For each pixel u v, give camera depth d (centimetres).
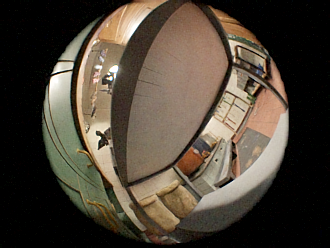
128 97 8.5
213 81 24.1
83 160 13.6
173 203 43.2
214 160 89.6
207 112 38.4
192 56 12.6
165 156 38.0
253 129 73.8
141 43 5.1
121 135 11.0
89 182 10.7
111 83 34.0
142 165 29.0
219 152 115.4
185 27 6.5
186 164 88.2
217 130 241.2
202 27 6.9
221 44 13.3
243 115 164.7
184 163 90.1
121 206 34.3
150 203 36.4
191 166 84.1
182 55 11.4
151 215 25.6
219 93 32.7
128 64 6.1
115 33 34.3
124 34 42.0
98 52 79.2
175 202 43.7
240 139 120.5
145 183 78.9
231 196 10.9
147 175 44.0
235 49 56.7
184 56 11.7
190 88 18.7
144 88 11.9
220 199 14.9
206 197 25.9
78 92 10.3
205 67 17.0
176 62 11.9
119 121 9.5
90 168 17.6
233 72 163.3
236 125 186.0
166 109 18.1
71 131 9.3
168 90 15.1
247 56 50.0
